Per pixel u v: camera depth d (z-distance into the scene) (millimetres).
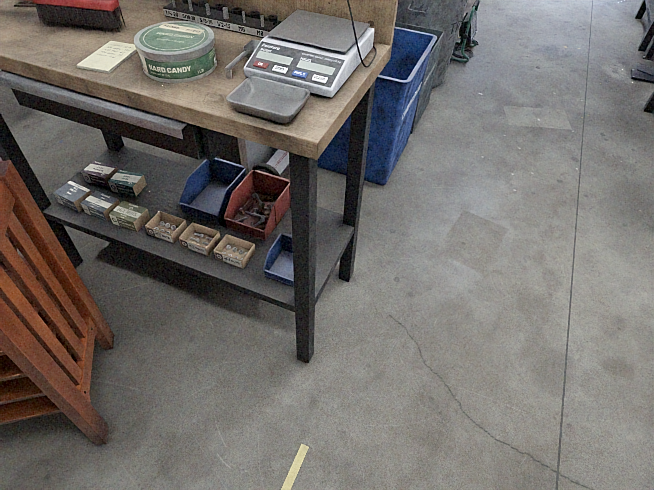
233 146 1590
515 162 2285
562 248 1900
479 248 1885
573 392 1475
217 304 1659
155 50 908
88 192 1536
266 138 862
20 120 2394
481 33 3304
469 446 1350
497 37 3267
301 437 1353
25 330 957
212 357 1517
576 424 1405
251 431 1360
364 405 1424
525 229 1969
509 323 1644
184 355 1519
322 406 1418
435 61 2392
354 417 1398
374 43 1100
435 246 1885
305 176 932
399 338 1588
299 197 982
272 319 1624
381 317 1644
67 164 2165
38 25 1108
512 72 2920
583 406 1444
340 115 897
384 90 1771
